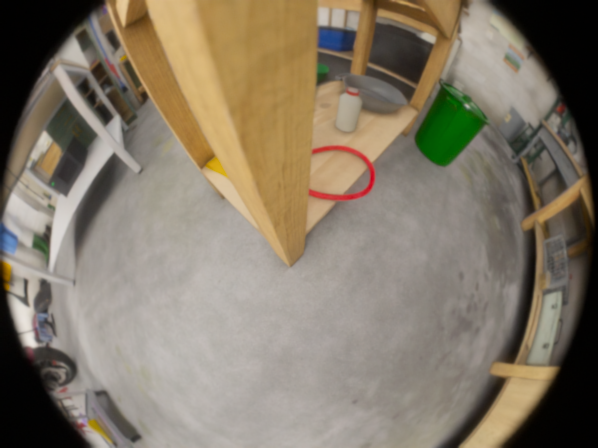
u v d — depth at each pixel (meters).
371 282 0.483
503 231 0.514
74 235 0.573
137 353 0.375
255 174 0.102
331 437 0.283
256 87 0.056
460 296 0.436
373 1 0.199
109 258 0.516
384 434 0.259
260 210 0.160
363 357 0.402
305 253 0.521
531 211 0.558
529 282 0.364
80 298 0.417
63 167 0.313
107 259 0.514
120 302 0.447
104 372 0.278
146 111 1.026
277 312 0.462
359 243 0.527
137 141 0.822
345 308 0.460
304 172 0.152
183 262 0.515
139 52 0.091
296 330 0.443
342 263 0.507
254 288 0.487
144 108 1.078
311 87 0.078
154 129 0.843
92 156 0.518
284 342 0.430
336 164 0.417
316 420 0.321
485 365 0.282
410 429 0.244
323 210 0.372
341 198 0.369
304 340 0.431
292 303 0.471
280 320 0.454
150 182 0.653
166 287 0.483
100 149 0.520
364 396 0.348
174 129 0.281
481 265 0.467
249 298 0.477
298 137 0.107
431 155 0.621
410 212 0.561
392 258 0.506
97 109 0.571
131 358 0.360
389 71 0.745
